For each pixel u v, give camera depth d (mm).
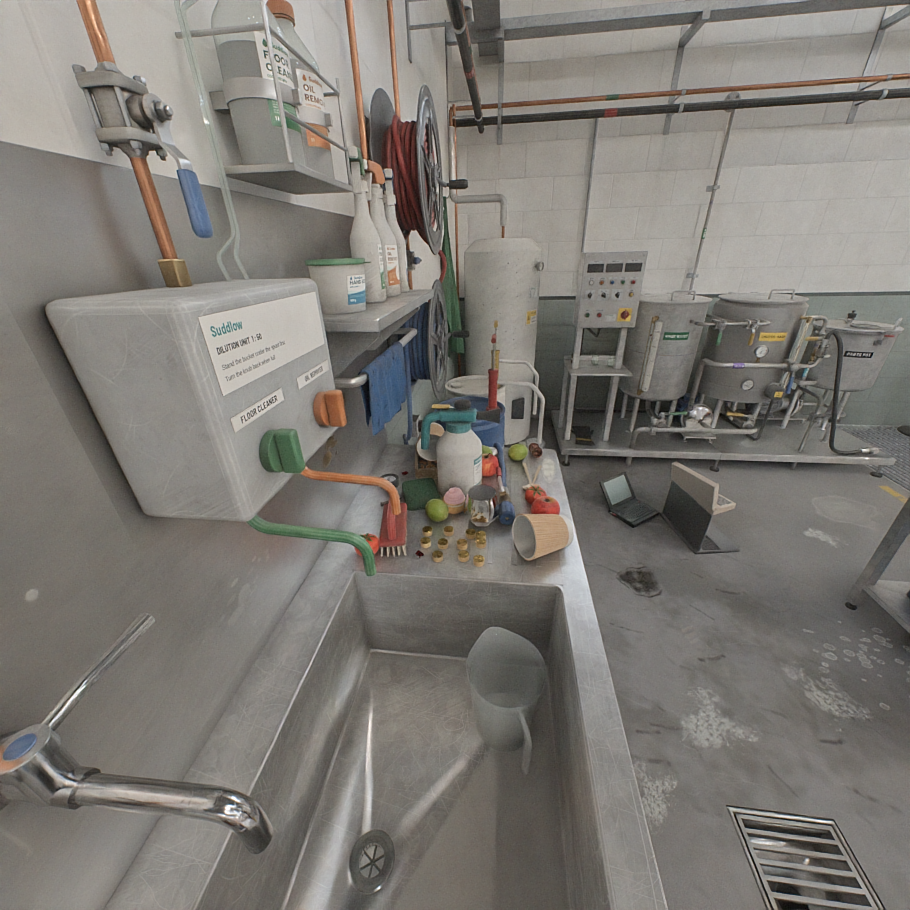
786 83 2438
